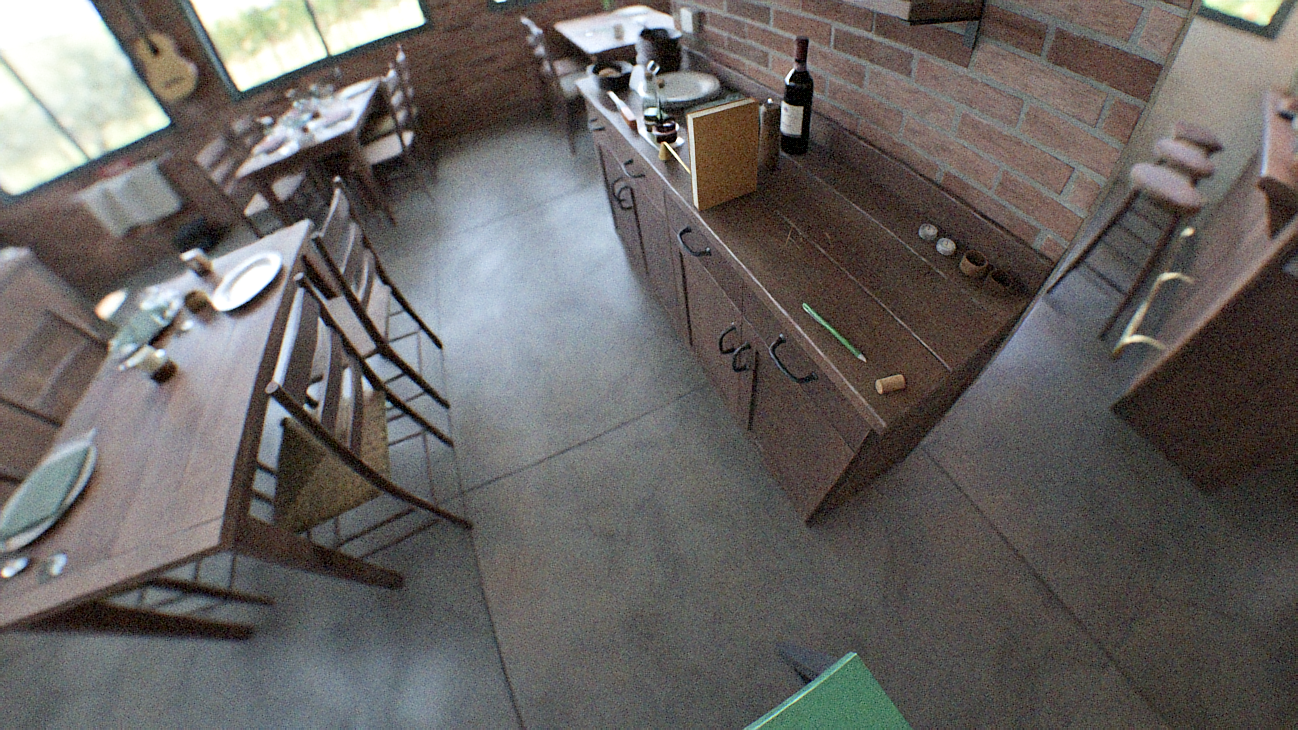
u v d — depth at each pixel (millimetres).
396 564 1024
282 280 1015
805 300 712
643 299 1912
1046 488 1111
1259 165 752
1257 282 739
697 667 860
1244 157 1657
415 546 1078
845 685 368
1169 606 736
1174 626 694
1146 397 1128
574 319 1837
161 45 1667
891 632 882
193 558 445
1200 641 643
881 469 1106
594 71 1546
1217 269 1096
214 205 2449
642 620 960
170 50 1715
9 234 1503
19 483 492
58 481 450
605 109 1358
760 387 1028
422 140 2788
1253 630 611
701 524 1179
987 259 747
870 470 926
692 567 1077
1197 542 838
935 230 808
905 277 737
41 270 1135
